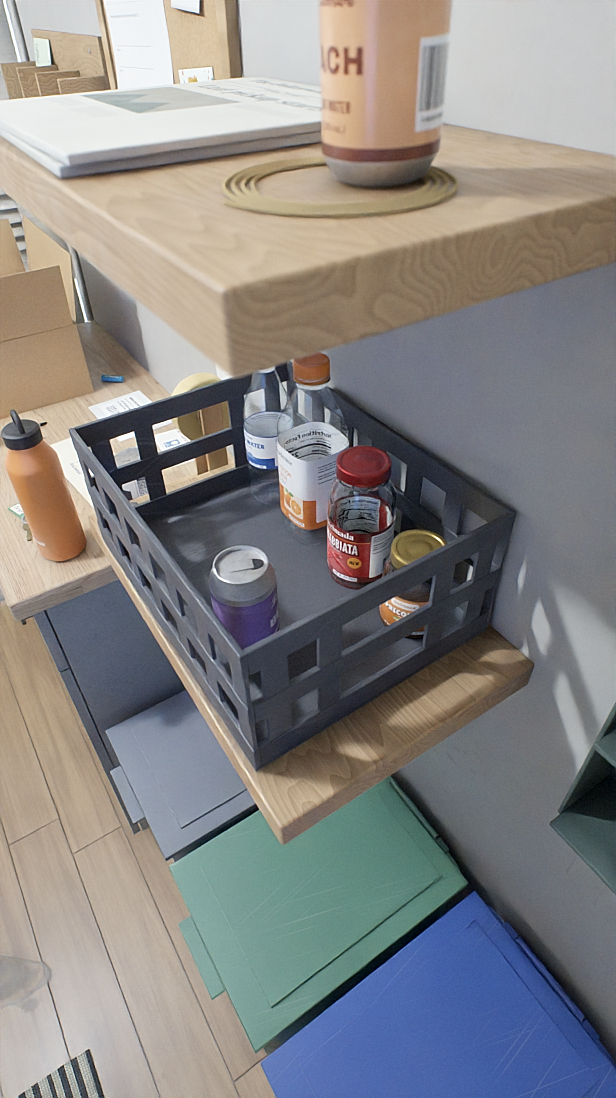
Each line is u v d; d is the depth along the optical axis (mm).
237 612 607
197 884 953
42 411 1343
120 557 767
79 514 1078
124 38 909
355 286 272
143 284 312
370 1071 782
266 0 636
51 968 1367
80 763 1728
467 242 292
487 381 578
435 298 301
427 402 662
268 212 316
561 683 651
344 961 874
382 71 305
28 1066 1242
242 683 499
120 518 669
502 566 641
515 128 460
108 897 1472
